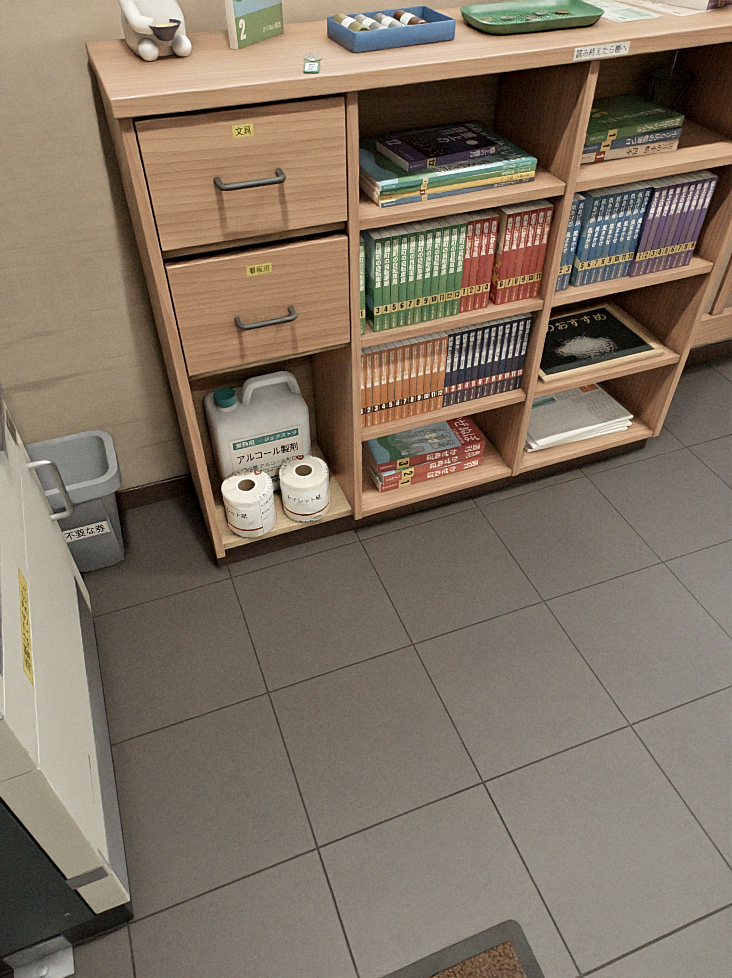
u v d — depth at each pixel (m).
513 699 1.372
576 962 1.071
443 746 1.306
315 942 1.090
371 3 1.222
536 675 1.409
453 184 1.205
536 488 1.780
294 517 1.586
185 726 1.337
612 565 1.605
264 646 1.459
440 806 1.231
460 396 1.522
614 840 1.192
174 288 1.114
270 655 1.444
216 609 1.525
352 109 1.035
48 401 1.485
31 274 1.311
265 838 1.196
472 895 1.134
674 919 1.111
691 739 1.315
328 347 1.312
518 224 1.289
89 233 1.300
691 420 1.965
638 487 1.781
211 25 1.161
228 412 1.511
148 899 1.133
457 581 1.575
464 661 1.432
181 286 1.116
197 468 1.362
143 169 1.020
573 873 1.156
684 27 1.144
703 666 1.422
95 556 1.564
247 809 1.229
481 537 1.666
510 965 1.062
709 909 1.121
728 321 1.951
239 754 1.298
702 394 2.047
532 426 1.781
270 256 1.136
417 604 1.531
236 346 1.219
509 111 1.353
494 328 1.432
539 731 1.326
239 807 1.232
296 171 1.064
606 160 1.321
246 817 1.220
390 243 1.217
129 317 1.429
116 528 1.537
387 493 1.656
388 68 1.010
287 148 1.038
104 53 1.060
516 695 1.378
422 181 1.180
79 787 0.928
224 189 1.012
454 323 1.359
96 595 1.553
